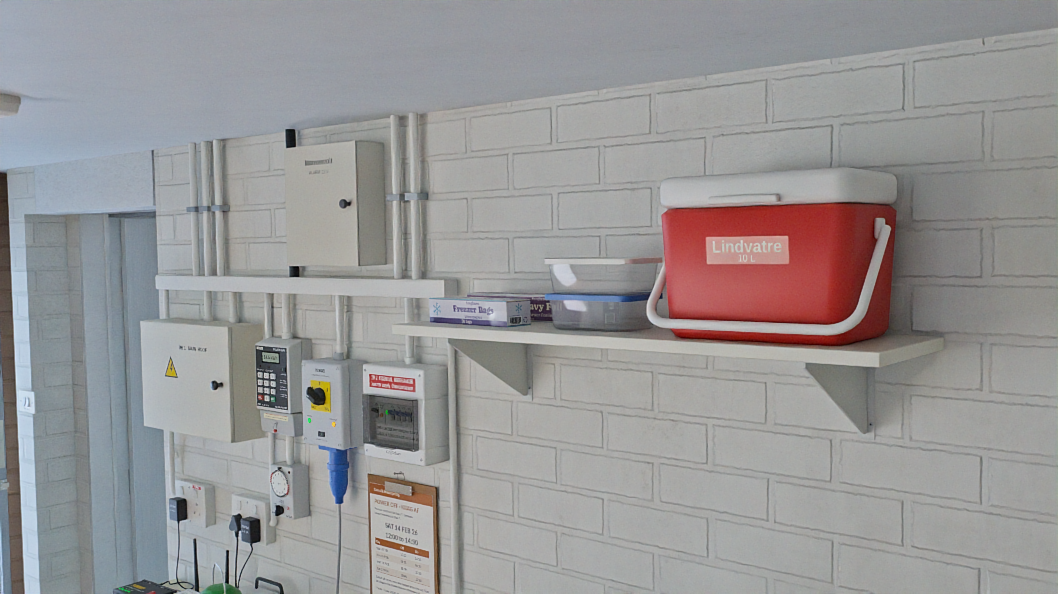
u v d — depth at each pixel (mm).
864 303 1378
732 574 1783
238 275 2699
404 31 1365
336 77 1730
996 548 1496
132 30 1335
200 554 2888
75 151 2966
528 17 1292
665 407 1855
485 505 2159
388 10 1242
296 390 2480
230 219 2710
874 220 1448
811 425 1673
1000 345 1478
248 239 2662
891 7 1267
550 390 2028
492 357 1978
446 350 2211
